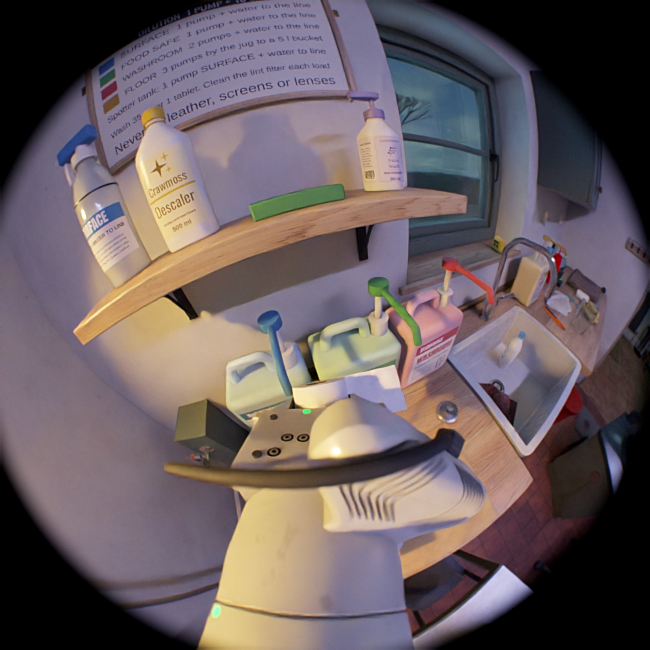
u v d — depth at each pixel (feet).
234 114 0.611
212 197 0.888
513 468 0.794
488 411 1.292
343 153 0.916
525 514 1.239
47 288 0.593
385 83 0.591
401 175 0.734
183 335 1.367
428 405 1.513
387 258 1.486
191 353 1.492
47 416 0.467
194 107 0.492
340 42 0.338
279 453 0.307
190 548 1.075
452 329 1.333
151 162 0.423
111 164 0.473
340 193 0.637
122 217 0.529
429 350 1.383
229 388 1.216
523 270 1.824
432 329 1.257
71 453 0.559
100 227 0.447
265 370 1.281
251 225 0.583
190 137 0.615
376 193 0.731
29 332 0.453
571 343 1.219
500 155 1.347
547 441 2.080
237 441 2.123
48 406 0.512
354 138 0.859
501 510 0.601
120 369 1.319
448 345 1.477
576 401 1.701
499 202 1.877
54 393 0.620
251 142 0.754
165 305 1.174
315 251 1.297
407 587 0.976
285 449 0.319
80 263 0.701
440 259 1.978
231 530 1.952
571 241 2.017
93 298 0.883
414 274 1.816
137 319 1.140
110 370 1.278
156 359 1.406
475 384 1.496
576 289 1.729
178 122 0.516
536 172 1.097
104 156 0.409
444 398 1.511
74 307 0.821
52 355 0.693
